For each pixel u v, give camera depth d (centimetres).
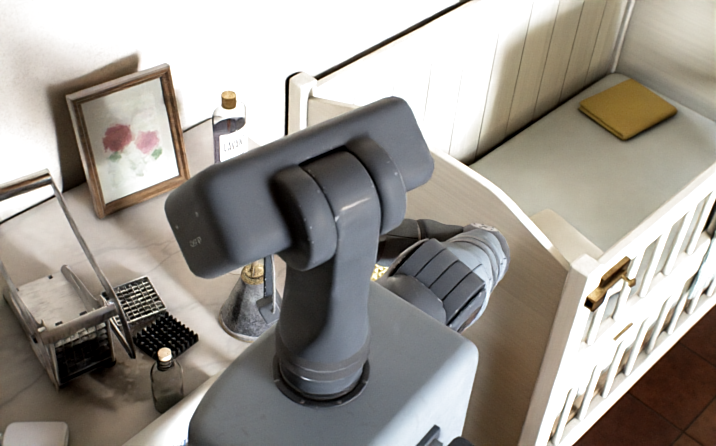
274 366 81.3
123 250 148.0
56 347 125.9
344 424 77.8
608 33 270.2
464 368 83.7
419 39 202.0
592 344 175.2
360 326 75.0
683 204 169.3
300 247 66.5
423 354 83.5
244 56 171.9
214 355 134.7
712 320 278.0
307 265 66.8
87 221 152.0
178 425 121.2
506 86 242.4
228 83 172.5
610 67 282.1
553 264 156.3
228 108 152.3
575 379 177.5
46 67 142.4
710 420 252.7
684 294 210.2
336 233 66.1
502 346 175.1
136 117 150.0
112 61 150.7
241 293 134.8
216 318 139.6
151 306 139.6
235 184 64.9
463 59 220.4
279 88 183.5
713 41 257.3
